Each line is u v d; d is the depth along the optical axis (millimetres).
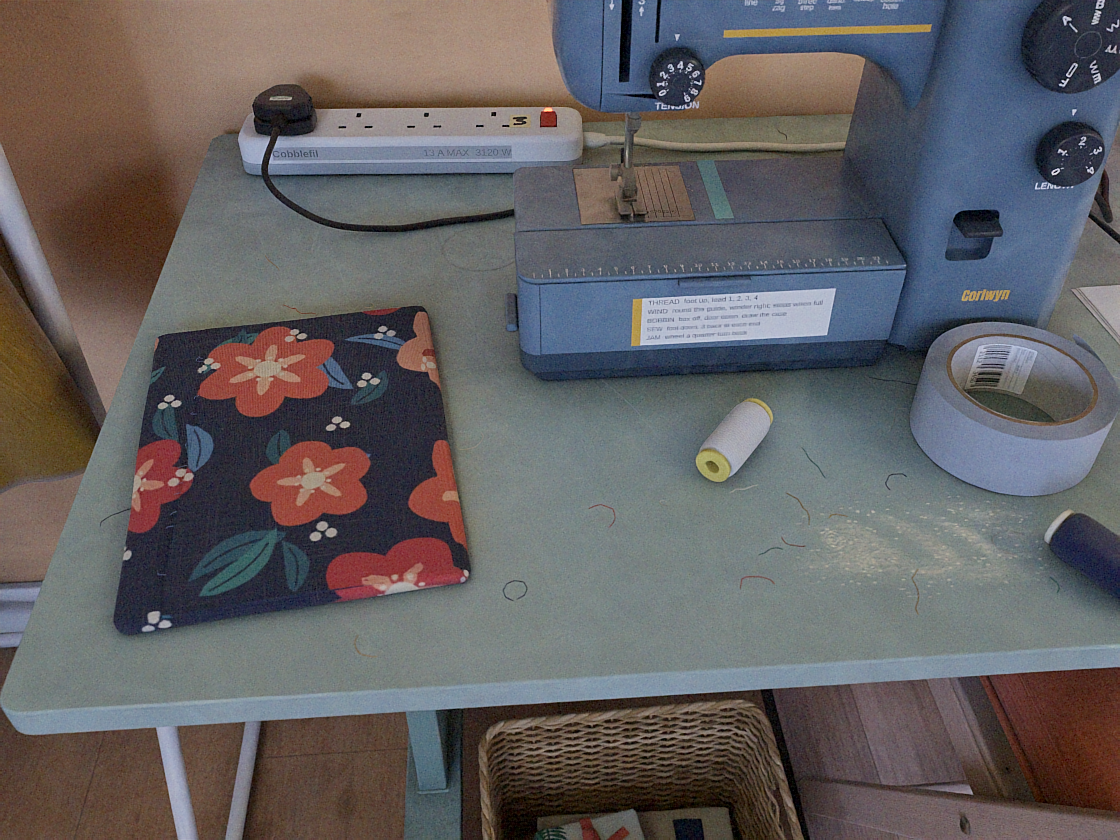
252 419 644
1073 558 557
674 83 567
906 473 624
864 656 527
